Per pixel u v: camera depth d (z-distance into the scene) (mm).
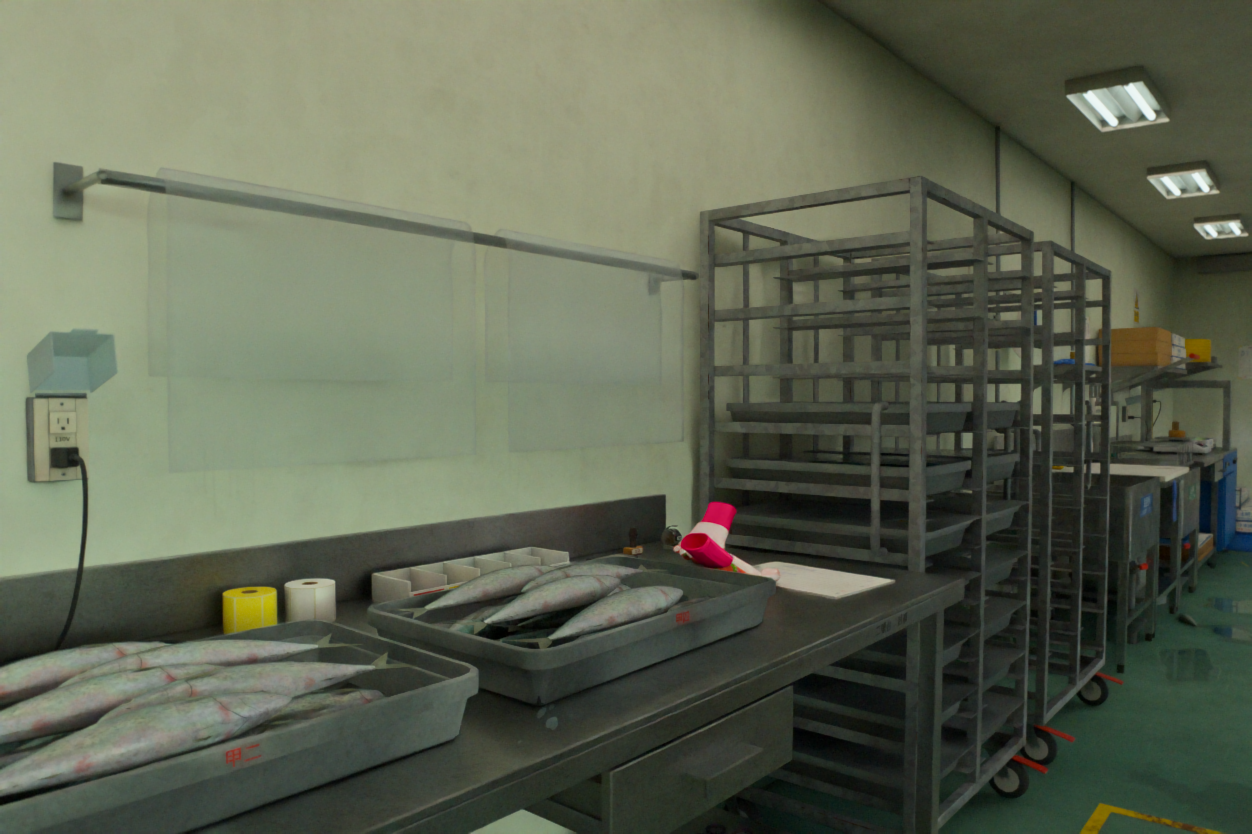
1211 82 3624
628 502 2209
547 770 913
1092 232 5826
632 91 2231
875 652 2132
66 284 1272
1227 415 6486
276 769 785
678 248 2386
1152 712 3369
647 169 2281
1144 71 3486
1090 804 2605
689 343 2430
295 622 1161
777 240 2672
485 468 1889
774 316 2294
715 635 1336
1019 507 2668
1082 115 4109
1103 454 3456
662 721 1058
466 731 980
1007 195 4464
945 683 2350
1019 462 2828
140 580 1337
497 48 1891
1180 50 3296
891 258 3147
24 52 1219
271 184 1512
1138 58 3390
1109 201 5912
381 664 991
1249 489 7746
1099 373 5909
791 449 2728
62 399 1236
